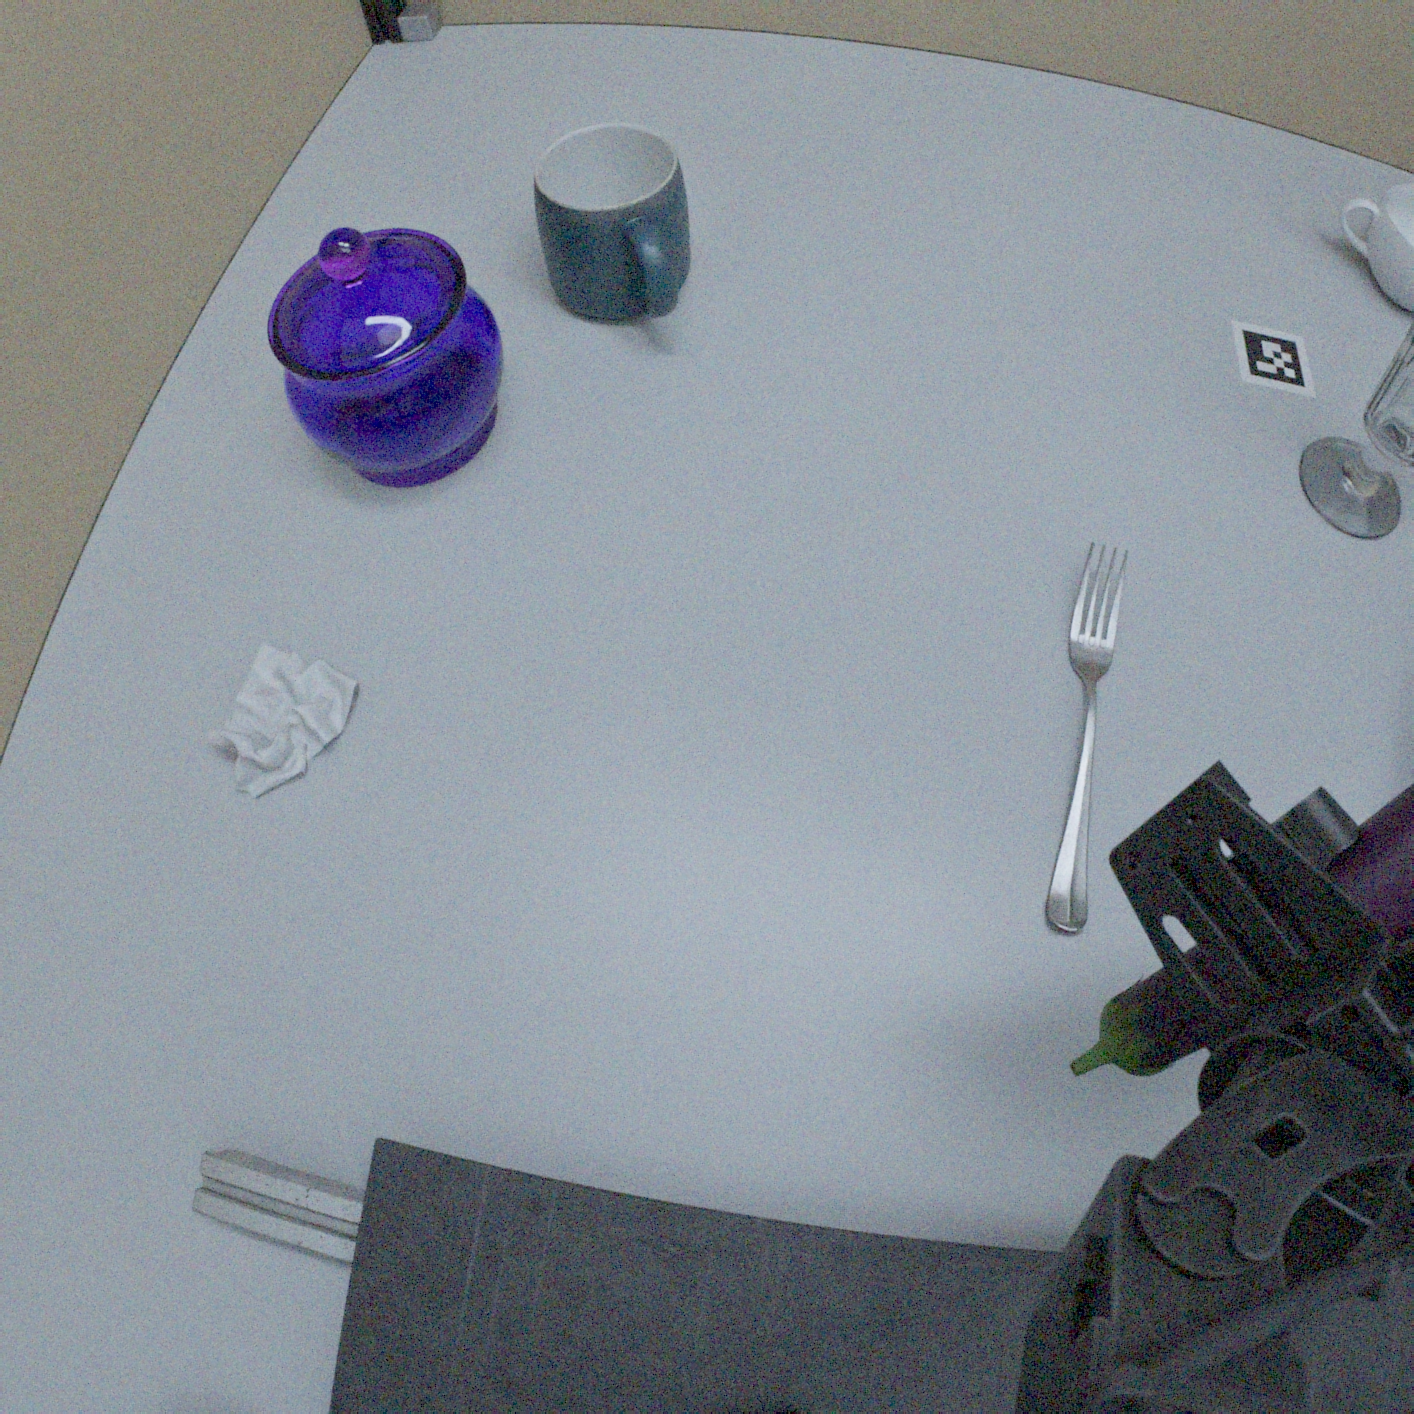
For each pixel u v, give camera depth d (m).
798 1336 0.364
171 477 0.555
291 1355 0.387
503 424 0.562
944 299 0.596
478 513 0.540
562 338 0.585
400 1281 0.370
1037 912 0.462
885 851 0.473
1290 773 0.485
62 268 0.459
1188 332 0.590
